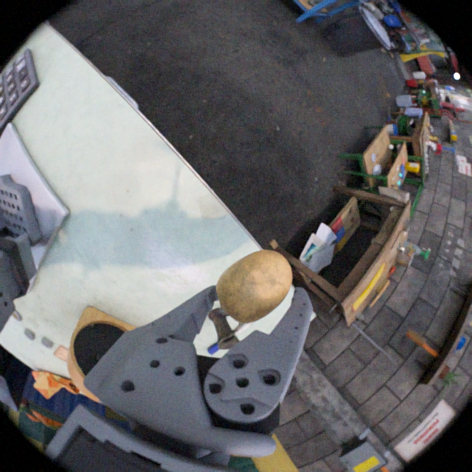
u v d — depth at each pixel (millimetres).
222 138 845
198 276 186
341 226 1136
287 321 68
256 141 915
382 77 996
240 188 998
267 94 807
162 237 156
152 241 154
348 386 615
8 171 51
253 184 1017
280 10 448
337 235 1154
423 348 413
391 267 839
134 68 494
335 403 477
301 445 442
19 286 53
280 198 1124
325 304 1140
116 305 162
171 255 166
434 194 820
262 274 82
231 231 181
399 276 829
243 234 187
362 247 1207
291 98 861
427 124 735
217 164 895
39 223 90
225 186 961
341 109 1012
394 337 620
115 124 101
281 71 754
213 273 193
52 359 140
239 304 80
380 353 624
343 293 725
